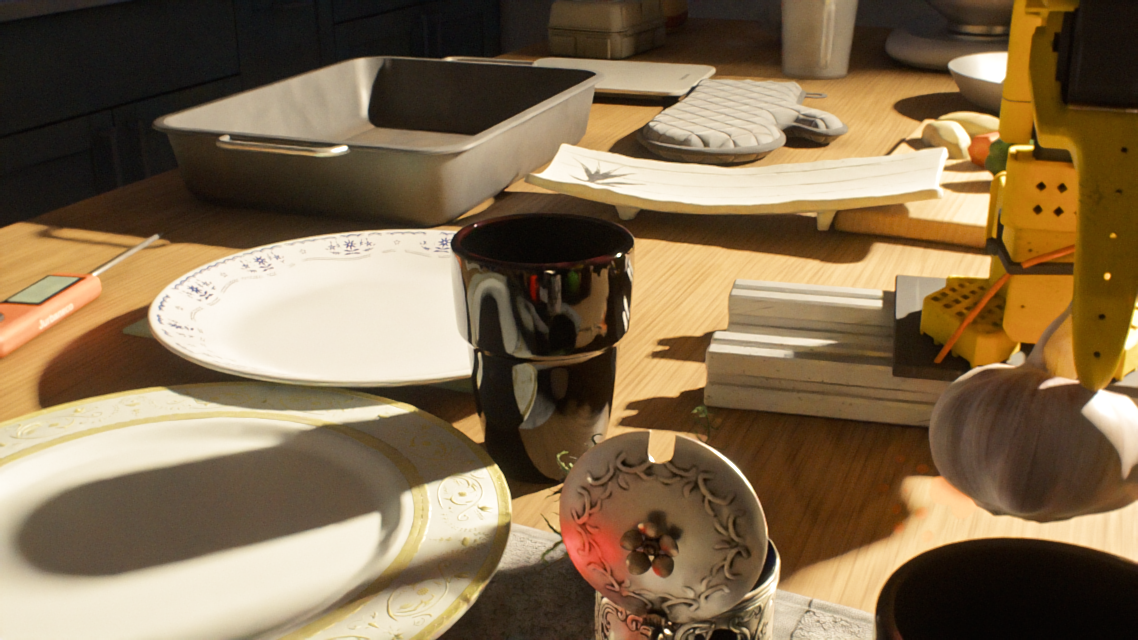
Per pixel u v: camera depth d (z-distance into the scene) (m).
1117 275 0.298
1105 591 0.300
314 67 3.146
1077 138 0.300
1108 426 0.303
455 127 1.218
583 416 0.539
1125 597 0.297
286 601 0.444
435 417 0.569
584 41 1.614
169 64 2.640
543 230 0.573
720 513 0.313
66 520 0.497
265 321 0.711
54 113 2.363
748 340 0.629
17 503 0.509
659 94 1.326
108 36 2.466
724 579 0.320
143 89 2.578
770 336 0.634
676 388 0.649
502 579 0.474
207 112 1.013
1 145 2.257
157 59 2.604
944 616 0.307
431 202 0.898
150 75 2.591
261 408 0.581
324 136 1.165
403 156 0.881
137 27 2.537
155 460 0.545
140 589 0.451
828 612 0.453
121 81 2.516
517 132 0.986
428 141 1.173
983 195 0.931
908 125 1.244
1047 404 0.307
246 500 0.511
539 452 0.542
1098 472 0.301
